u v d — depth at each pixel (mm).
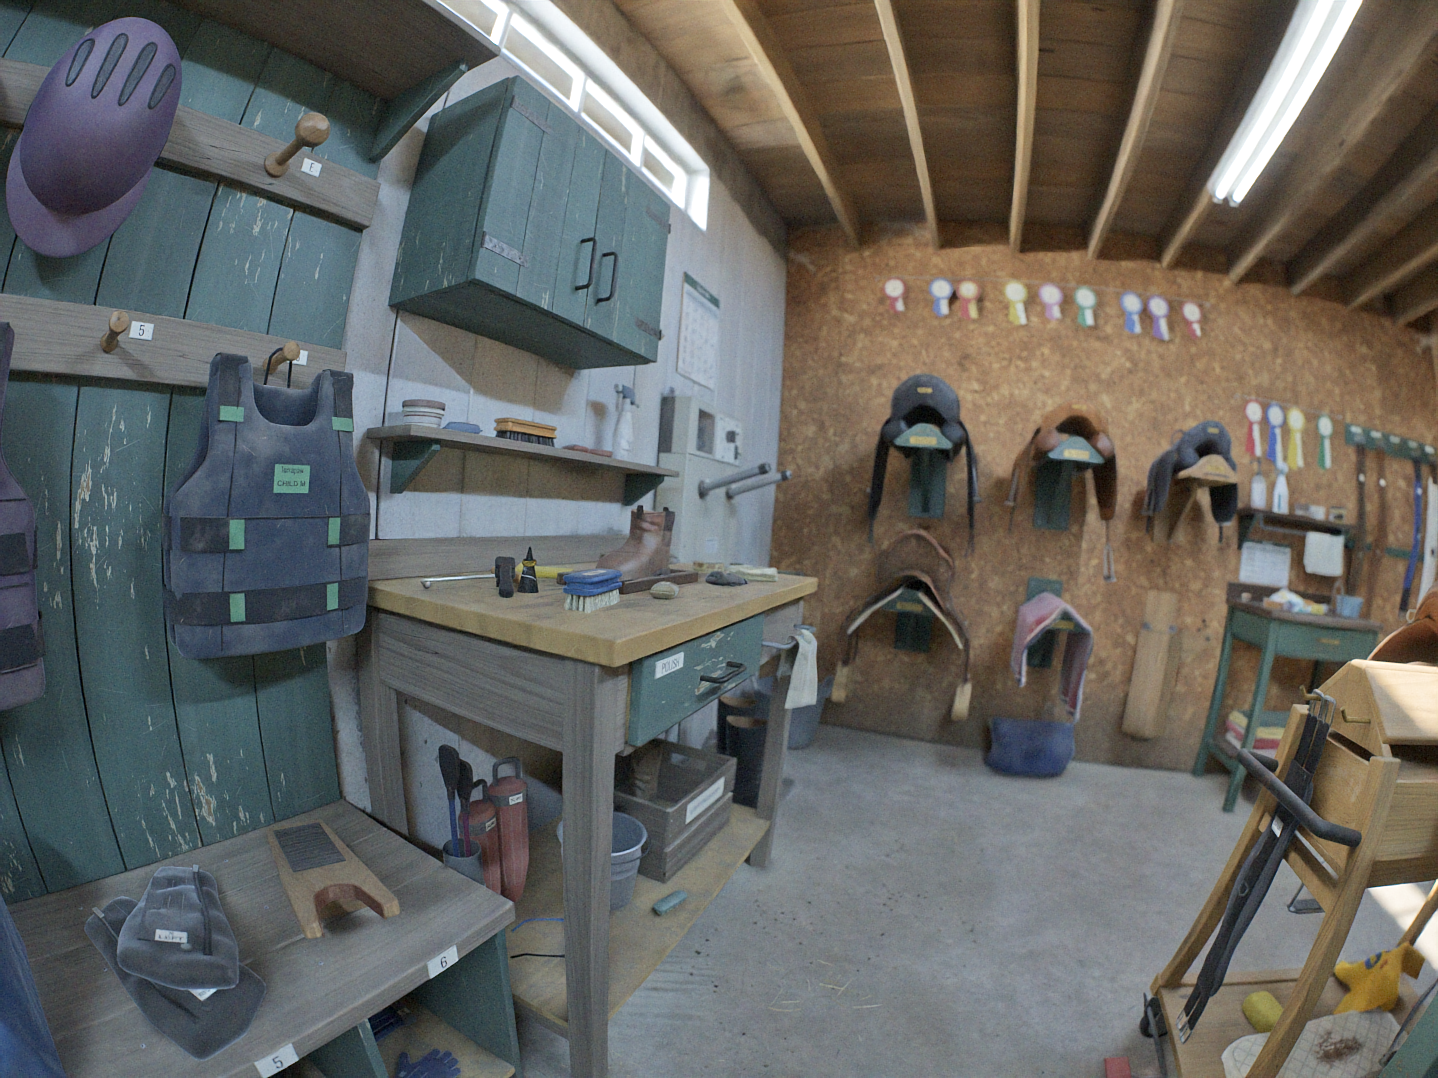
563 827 722
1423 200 575
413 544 996
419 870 728
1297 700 1701
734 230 2167
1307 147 833
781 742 1524
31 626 356
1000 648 2444
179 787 595
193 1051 280
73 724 452
